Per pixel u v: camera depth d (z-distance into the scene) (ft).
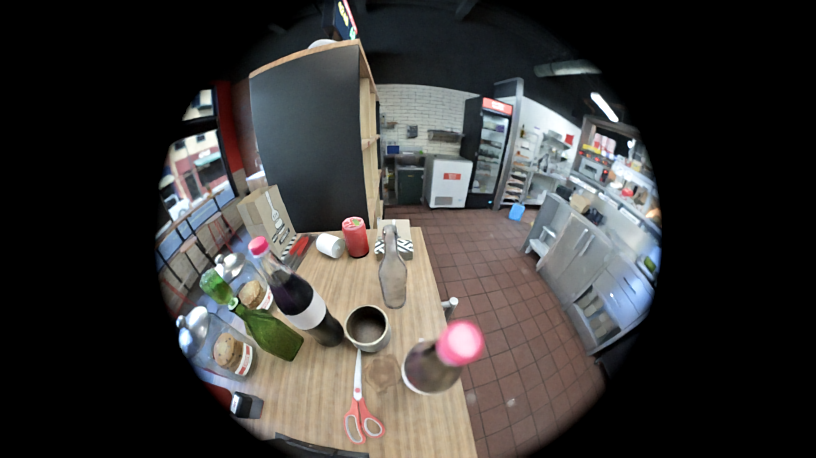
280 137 1.320
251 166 7.299
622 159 1.702
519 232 7.403
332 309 1.213
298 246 1.798
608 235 2.261
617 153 7.439
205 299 3.004
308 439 0.343
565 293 3.634
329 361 0.855
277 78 0.868
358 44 0.852
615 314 1.616
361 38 4.168
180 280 2.370
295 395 0.583
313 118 1.291
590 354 1.969
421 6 2.896
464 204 8.851
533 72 5.132
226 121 4.388
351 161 1.677
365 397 0.683
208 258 3.855
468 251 6.217
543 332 3.216
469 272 5.334
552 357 2.529
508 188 8.442
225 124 4.405
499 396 2.126
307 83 1.023
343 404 0.619
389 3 2.665
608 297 1.983
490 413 1.832
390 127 7.729
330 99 1.203
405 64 5.498
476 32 3.943
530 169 7.594
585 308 2.807
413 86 6.362
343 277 1.507
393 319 1.186
